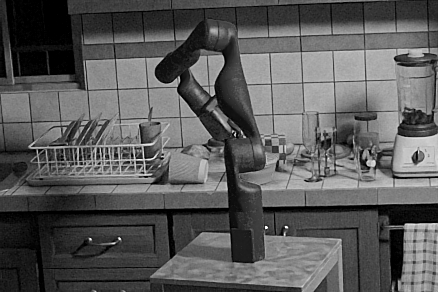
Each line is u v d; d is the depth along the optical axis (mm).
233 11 4284
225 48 3518
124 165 4130
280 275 3205
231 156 3252
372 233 3809
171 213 3907
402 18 4208
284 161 4076
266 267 3273
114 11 4012
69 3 4027
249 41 4300
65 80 4492
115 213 3912
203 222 3878
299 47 4281
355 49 4255
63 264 3977
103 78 4406
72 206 3901
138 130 4262
